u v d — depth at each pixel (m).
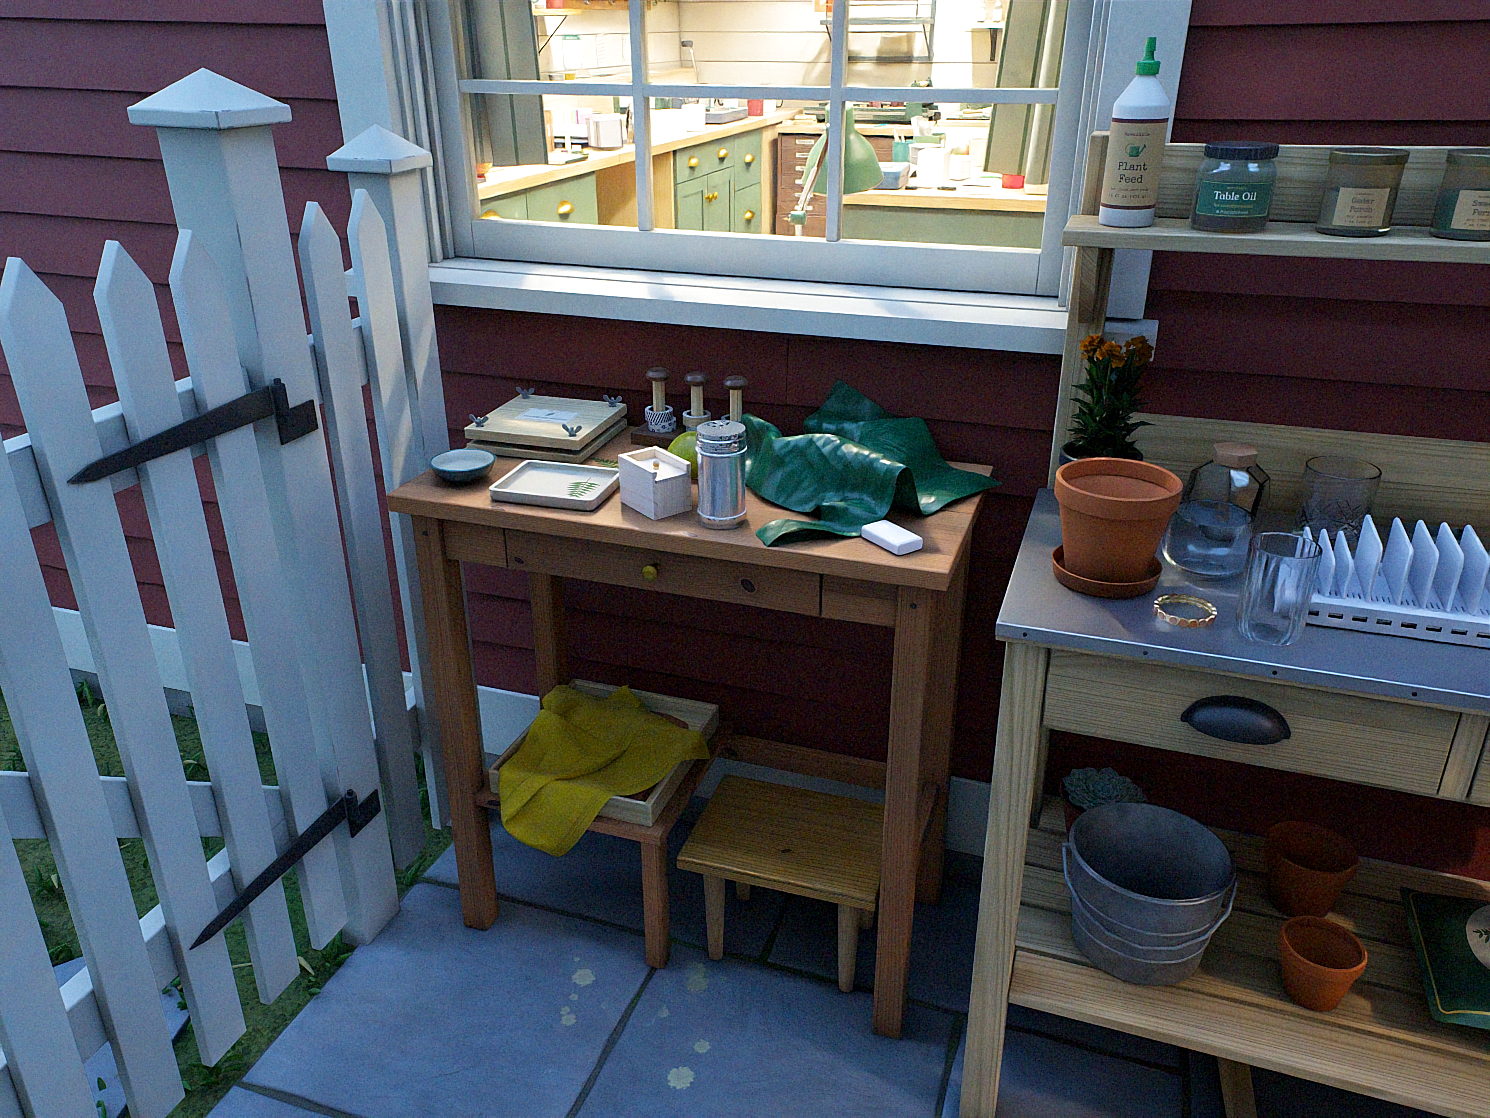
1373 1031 1.410
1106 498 1.226
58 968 1.823
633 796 1.742
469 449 1.645
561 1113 1.579
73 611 2.466
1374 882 1.646
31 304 1.156
